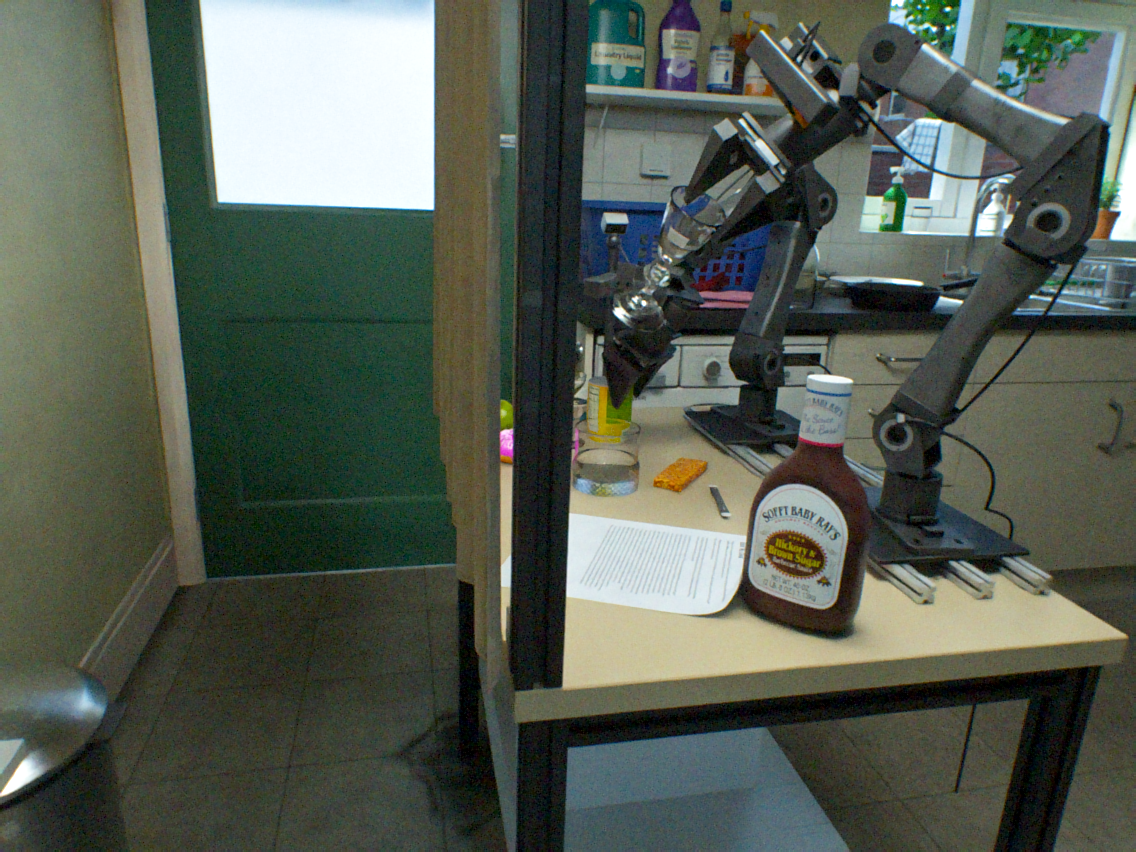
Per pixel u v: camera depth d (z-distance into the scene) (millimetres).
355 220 2175
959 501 2174
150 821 1474
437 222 1342
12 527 1396
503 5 2099
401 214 2197
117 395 1931
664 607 782
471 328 742
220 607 2235
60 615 1580
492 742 1375
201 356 2192
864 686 712
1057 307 2386
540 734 669
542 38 502
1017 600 826
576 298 555
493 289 553
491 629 626
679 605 787
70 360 1661
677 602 793
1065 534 2290
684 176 2325
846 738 1782
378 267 2224
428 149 2176
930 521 915
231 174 2090
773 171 882
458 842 1453
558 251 544
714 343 1890
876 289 1984
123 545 1945
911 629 760
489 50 499
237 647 2043
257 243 2139
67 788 887
